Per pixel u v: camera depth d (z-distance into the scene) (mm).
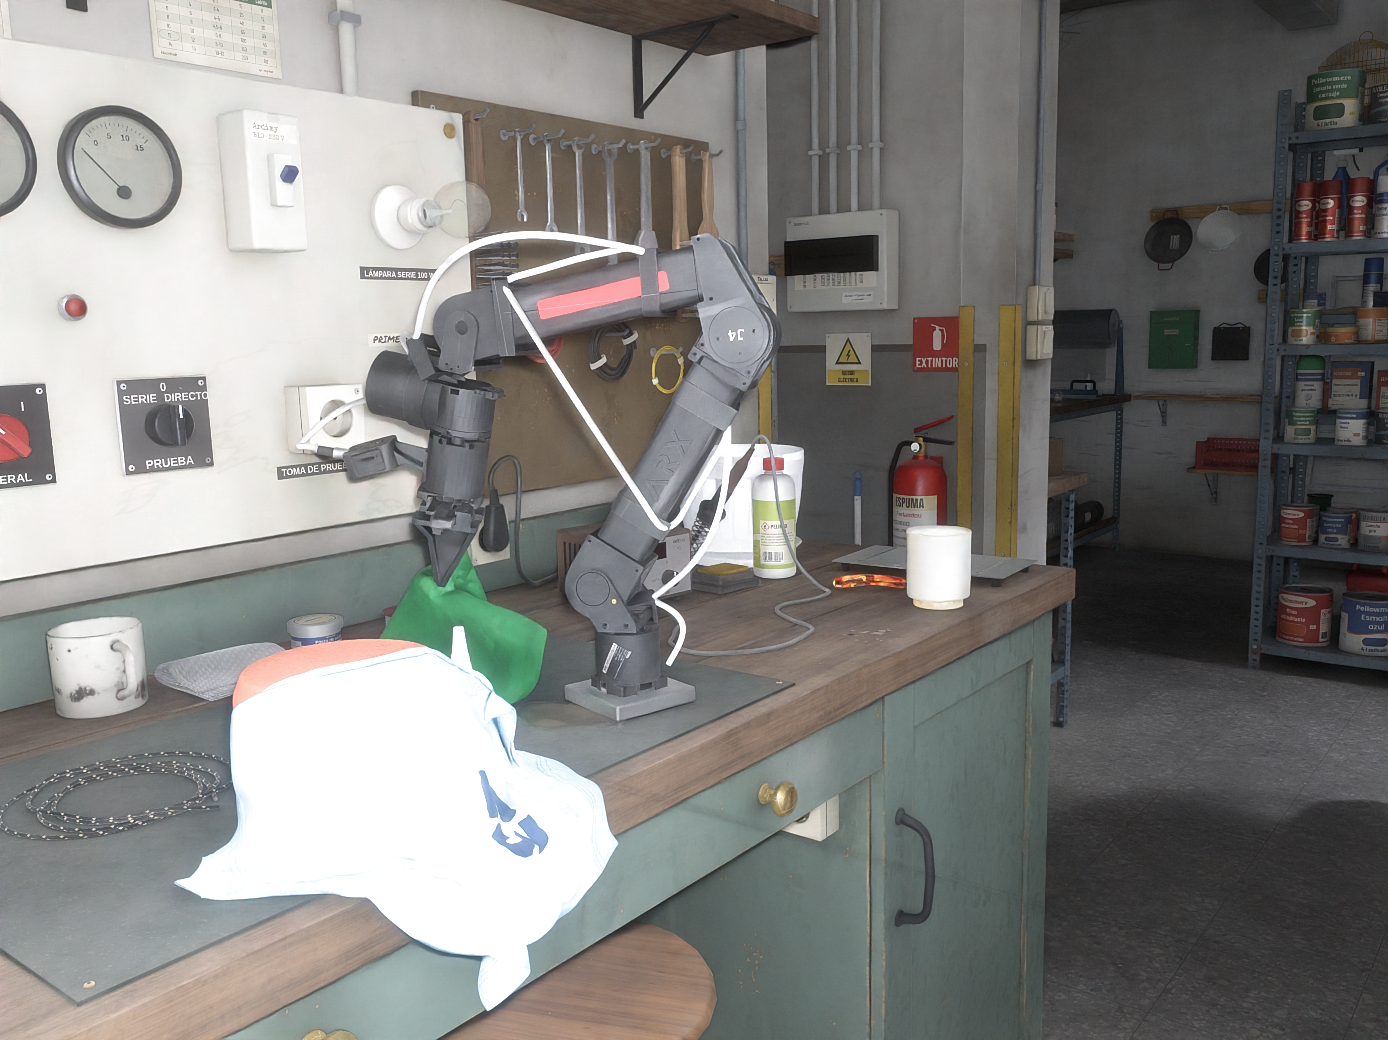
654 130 1863
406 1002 815
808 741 1207
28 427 1029
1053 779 3270
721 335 1010
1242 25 5833
